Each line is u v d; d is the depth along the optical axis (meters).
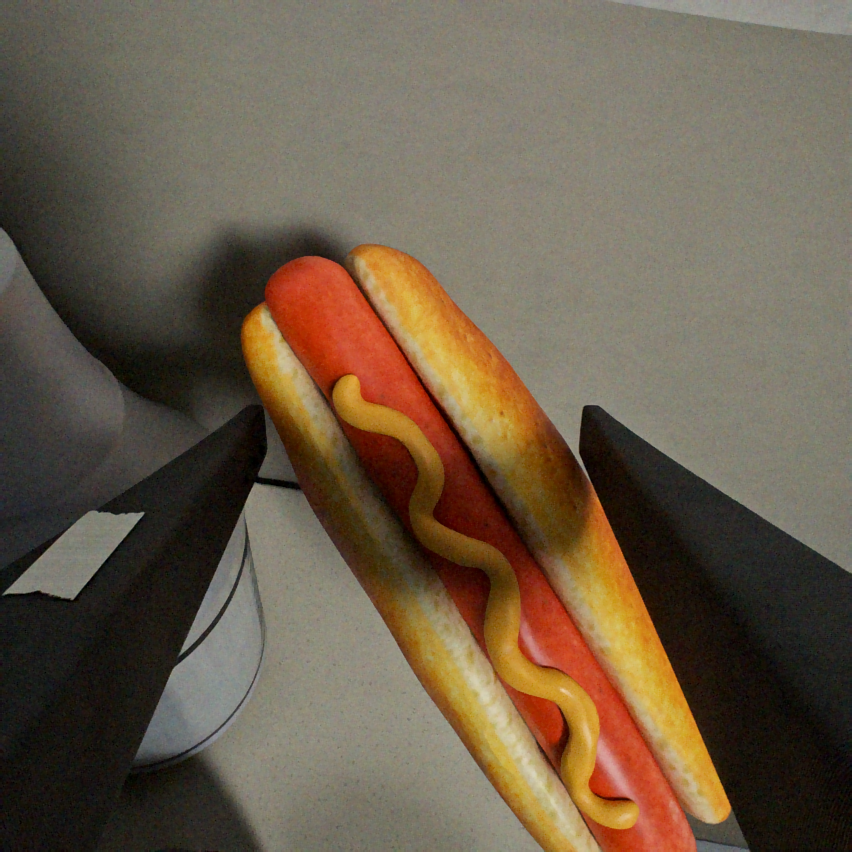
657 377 0.252
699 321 0.228
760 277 0.211
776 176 0.185
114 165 0.211
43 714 0.072
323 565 0.316
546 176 0.194
